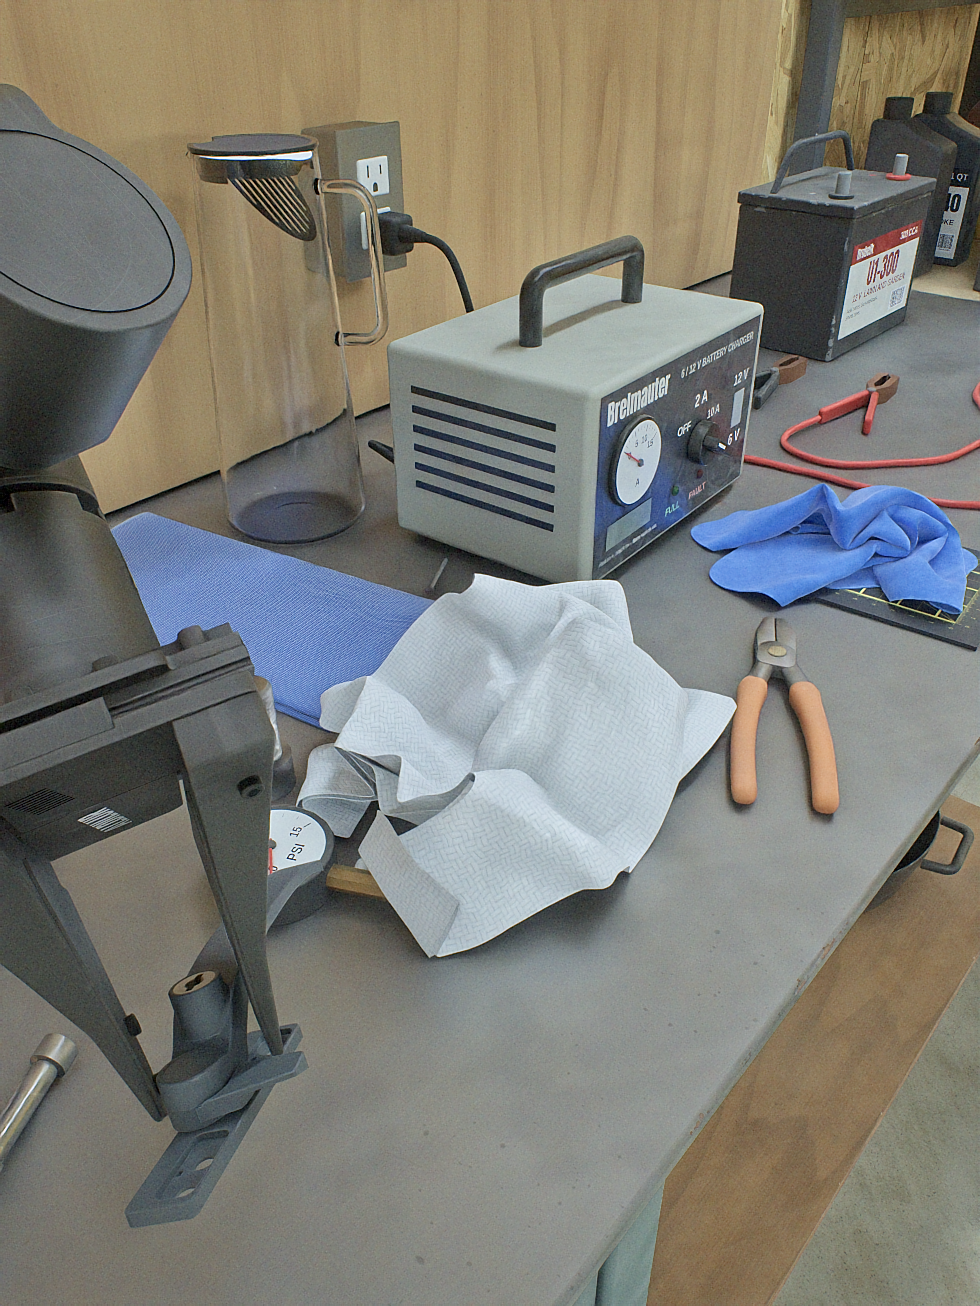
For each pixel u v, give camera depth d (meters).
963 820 1.577
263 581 0.738
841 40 1.370
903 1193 1.283
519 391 0.658
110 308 0.219
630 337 0.714
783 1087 1.210
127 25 0.703
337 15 0.822
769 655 0.635
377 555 0.774
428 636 0.602
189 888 0.499
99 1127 0.398
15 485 0.262
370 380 0.991
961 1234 1.241
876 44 1.563
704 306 0.774
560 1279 0.350
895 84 1.659
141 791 0.277
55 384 0.226
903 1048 1.251
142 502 0.854
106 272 0.223
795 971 0.455
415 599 0.715
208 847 0.256
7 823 0.261
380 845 0.450
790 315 1.125
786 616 0.696
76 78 0.690
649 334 0.719
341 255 0.862
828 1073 1.225
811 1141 1.155
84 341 0.217
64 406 0.234
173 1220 0.248
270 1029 0.288
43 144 0.229
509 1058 0.420
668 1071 0.415
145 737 0.231
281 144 0.672
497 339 0.714
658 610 0.705
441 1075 0.414
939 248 1.523
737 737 0.569
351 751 0.509
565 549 0.695
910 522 0.725
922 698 0.619
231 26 0.759
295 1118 0.400
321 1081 0.413
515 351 0.692
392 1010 0.440
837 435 0.954
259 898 0.271
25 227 0.216
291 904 0.473
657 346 0.697
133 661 0.230
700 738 0.561
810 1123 1.173
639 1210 0.375
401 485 0.765
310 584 0.734
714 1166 1.133
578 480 0.661
